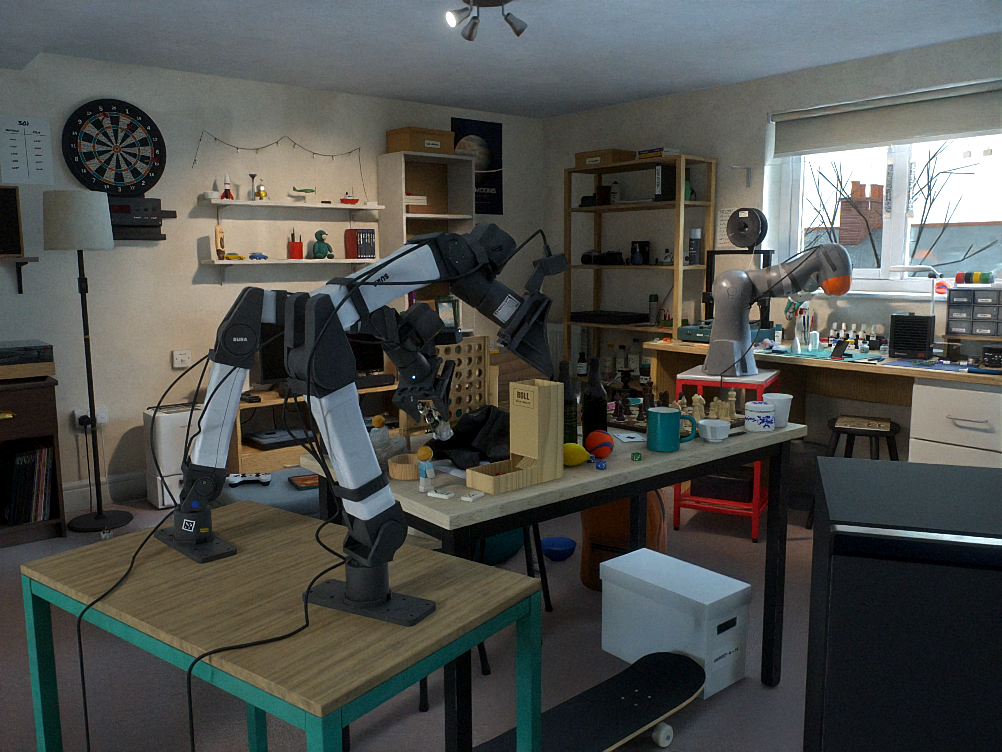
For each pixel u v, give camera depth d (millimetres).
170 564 1373
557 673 2401
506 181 5494
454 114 5173
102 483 4055
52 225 3488
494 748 1881
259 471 4060
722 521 3757
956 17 3270
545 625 2712
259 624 1146
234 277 4385
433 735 2095
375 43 3604
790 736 2079
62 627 2726
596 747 1883
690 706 2222
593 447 1856
